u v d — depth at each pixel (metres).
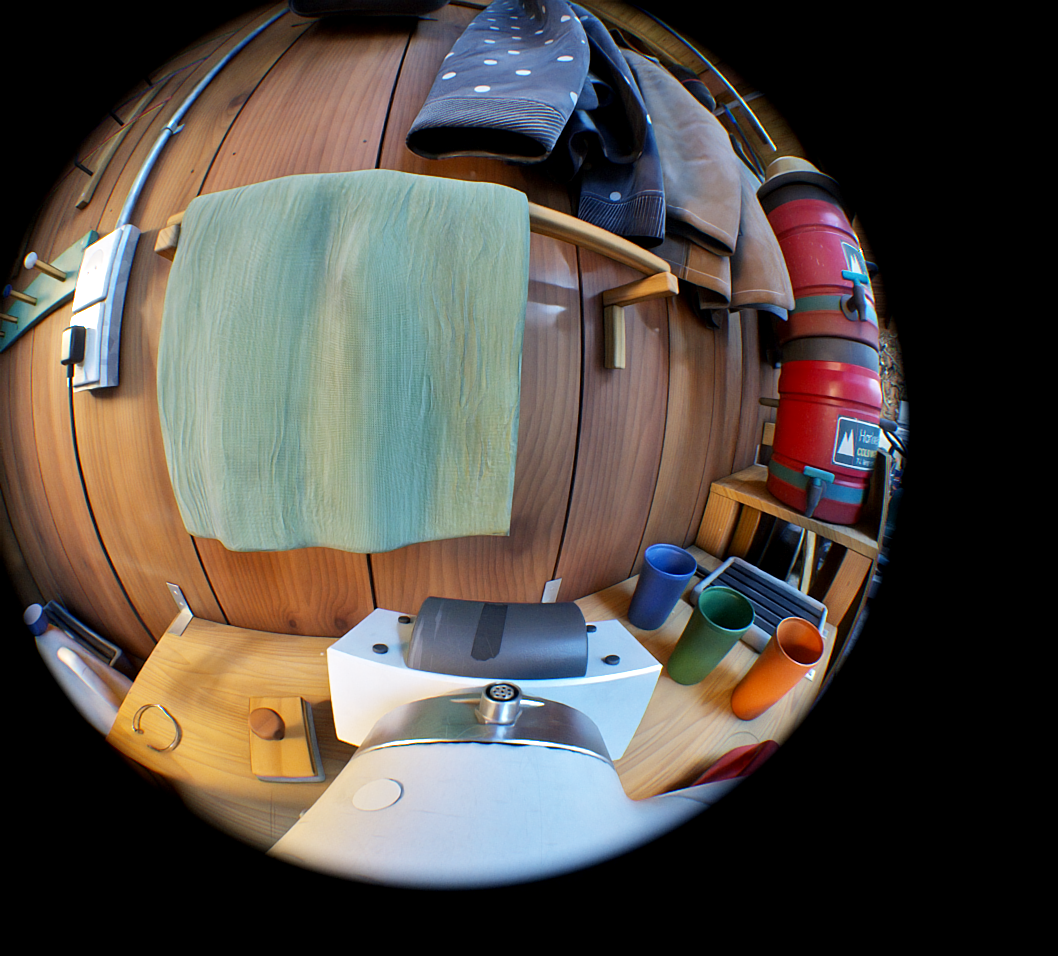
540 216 0.148
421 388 0.146
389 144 0.186
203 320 0.114
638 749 0.085
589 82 0.093
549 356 0.257
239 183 0.160
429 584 0.271
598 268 0.254
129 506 0.180
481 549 0.276
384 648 0.083
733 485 0.340
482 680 0.067
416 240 0.133
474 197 0.132
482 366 0.150
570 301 0.253
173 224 0.094
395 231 0.129
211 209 0.096
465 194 0.131
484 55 0.097
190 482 0.126
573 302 0.254
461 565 0.274
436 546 0.264
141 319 0.159
